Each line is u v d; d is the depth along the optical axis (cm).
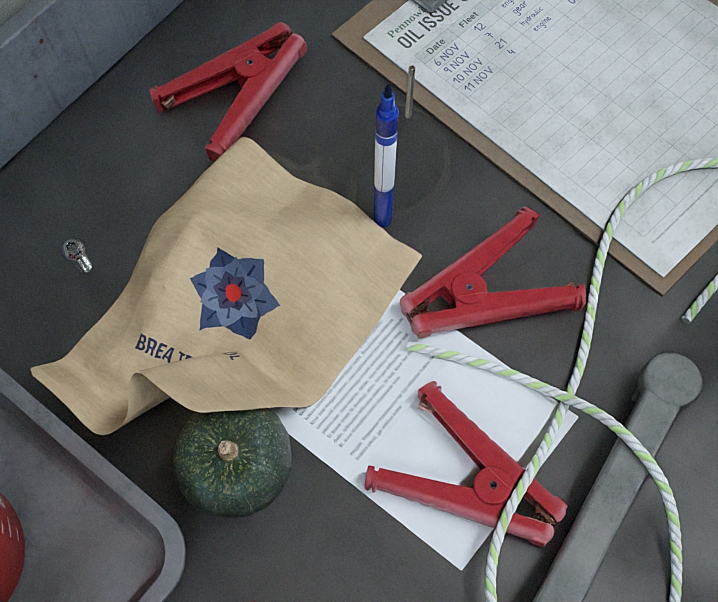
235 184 53.6
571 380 50.6
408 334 52.5
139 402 46.8
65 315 53.9
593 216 54.5
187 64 60.3
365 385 51.5
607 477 46.4
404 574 47.6
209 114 58.8
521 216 53.4
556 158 56.0
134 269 54.2
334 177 56.7
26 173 57.7
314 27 61.1
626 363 51.4
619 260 53.5
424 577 47.5
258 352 52.2
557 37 59.4
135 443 50.8
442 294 52.7
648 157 55.8
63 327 53.6
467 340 52.2
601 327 52.3
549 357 51.8
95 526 48.8
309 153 57.4
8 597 46.9
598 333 52.2
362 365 51.9
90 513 49.1
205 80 59.3
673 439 49.7
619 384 51.0
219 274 52.4
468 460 49.7
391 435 50.3
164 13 61.4
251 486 45.1
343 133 57.9
